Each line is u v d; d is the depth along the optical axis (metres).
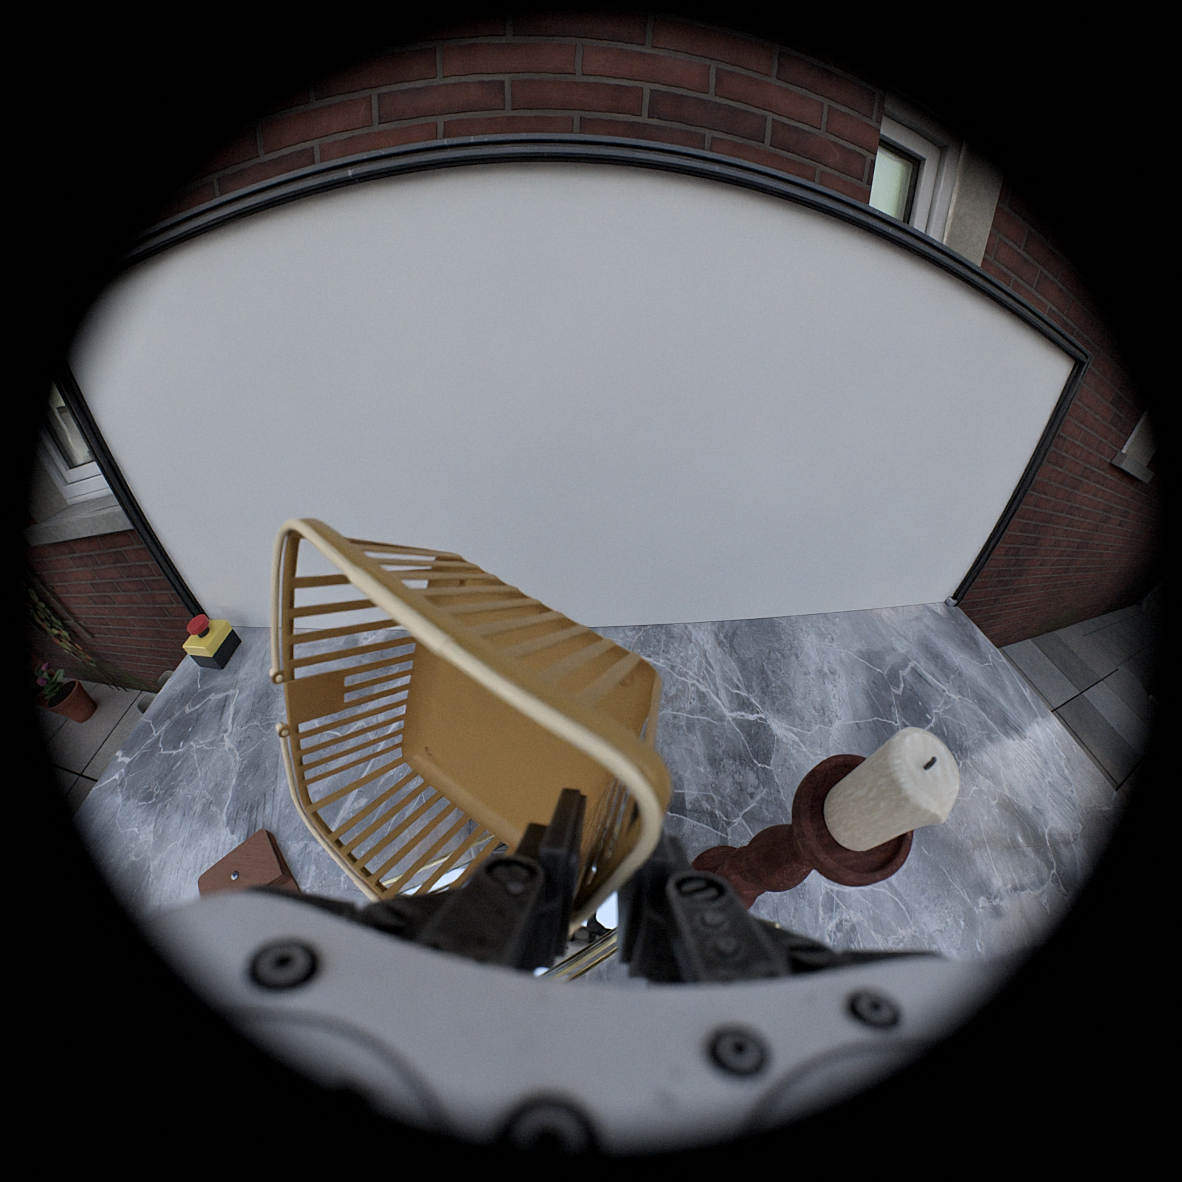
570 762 0.155
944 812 0.090
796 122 0.320
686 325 0.307
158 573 0.745
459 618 0.167
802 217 0.230
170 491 0.322
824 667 0.496
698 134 0.350
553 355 0.320
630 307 0.294
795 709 0.439
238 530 0.383
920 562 0.542
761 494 0.436
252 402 0.288
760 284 0.279
